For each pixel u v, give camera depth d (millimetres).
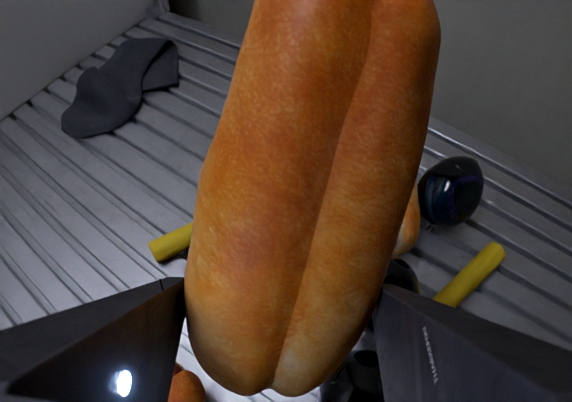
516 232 367
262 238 97
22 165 423
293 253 101
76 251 359
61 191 414
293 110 87
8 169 420
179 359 303
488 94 486
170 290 113
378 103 91
